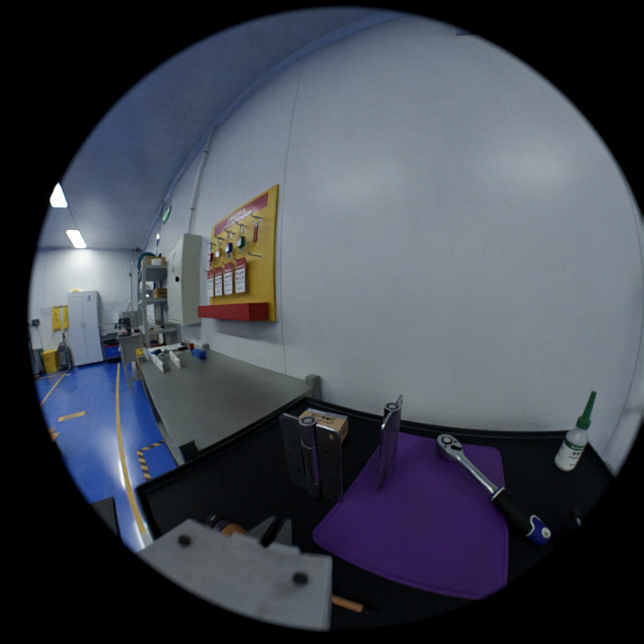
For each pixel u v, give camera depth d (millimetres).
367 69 381
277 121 628
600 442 172
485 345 372
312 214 567
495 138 274
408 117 372
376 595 63
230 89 662
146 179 1274
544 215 262
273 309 670
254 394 511
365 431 372
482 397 378
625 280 150
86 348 1982
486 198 329
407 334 464
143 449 882
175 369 635
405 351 469
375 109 413
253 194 715
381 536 138
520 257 312
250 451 291
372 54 348
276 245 655
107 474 463
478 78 221
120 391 1596
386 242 466
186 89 495
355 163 477
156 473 726
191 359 792
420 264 431
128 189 1254
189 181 1256
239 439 315
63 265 1431
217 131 997
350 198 499
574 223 220
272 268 657
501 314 349
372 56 352
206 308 794
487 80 209
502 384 353
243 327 800
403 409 482
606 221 160
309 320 607
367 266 498
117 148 617
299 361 646
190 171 1276
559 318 274
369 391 528
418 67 296
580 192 188
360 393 543
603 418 182
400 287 461
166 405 368
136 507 396
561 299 268
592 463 101
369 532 146
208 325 1007
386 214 456
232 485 203
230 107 840
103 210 1307
